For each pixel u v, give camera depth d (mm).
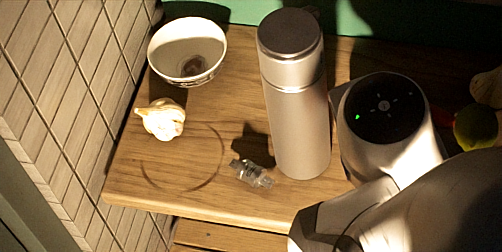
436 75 1093
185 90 1127
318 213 682
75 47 956
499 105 1028
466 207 357
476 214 349
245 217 1005
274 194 1017
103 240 1125
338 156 1038
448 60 1105
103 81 1053
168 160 1065
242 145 1065
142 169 1061
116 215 1163
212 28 1127
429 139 652
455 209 366
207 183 1037
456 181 388
